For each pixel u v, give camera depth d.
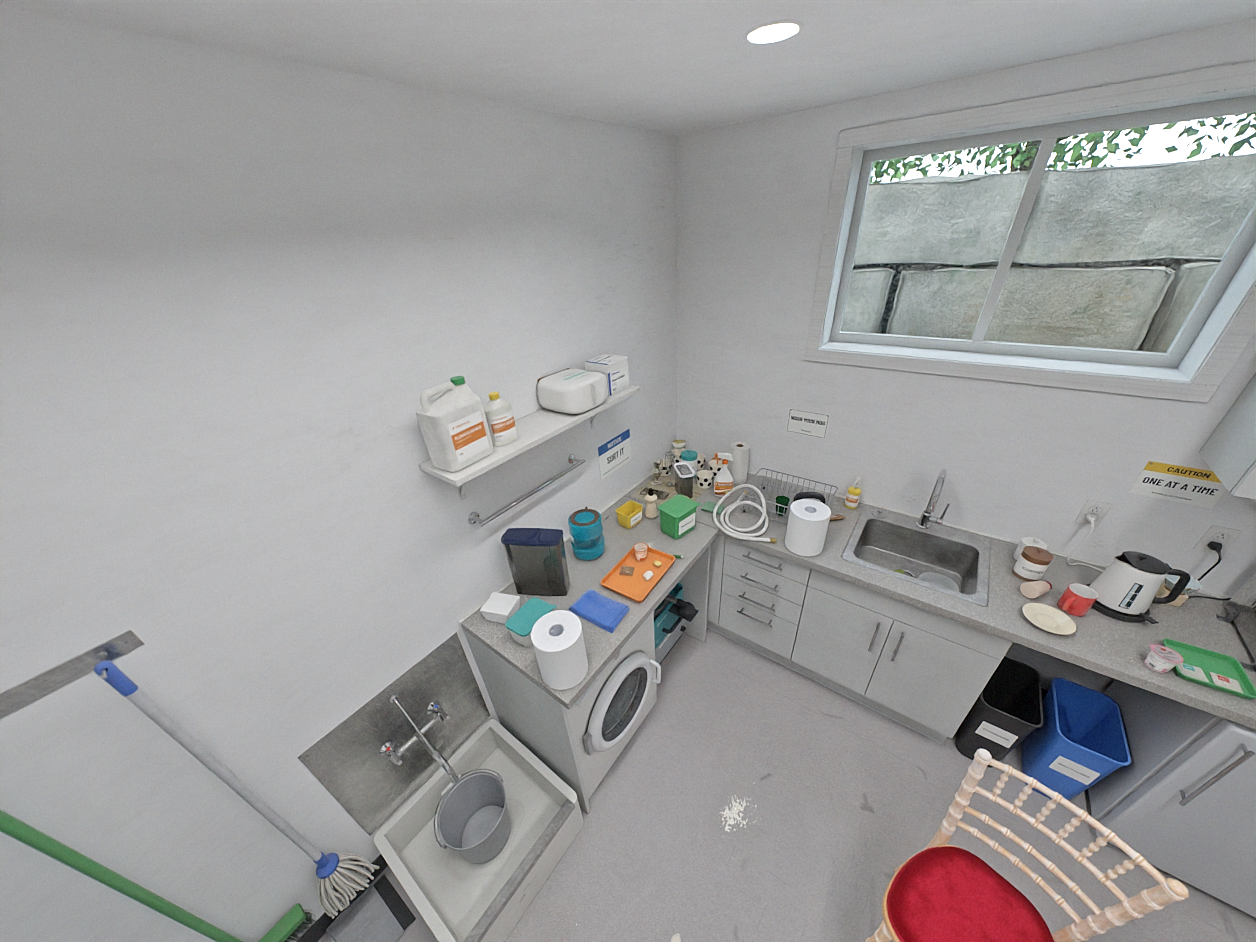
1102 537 1.753
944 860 1.334
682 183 2.113
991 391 1.756
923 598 1.705
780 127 1.780
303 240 1.034
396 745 1.673
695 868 1.734
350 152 1.061
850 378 2.055
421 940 1.606
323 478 1.211
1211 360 1.374
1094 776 1.677
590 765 1.866
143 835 1.098
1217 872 1.491
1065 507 1.782
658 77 1.210
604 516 2.337
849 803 1.889
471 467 1.382
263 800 1.319
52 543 0.849
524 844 1.790
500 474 1.728
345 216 1.088
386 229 1.169
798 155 1.786
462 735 1.963
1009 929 1.194
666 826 1.861
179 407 0.941
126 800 1.051
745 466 2.480
